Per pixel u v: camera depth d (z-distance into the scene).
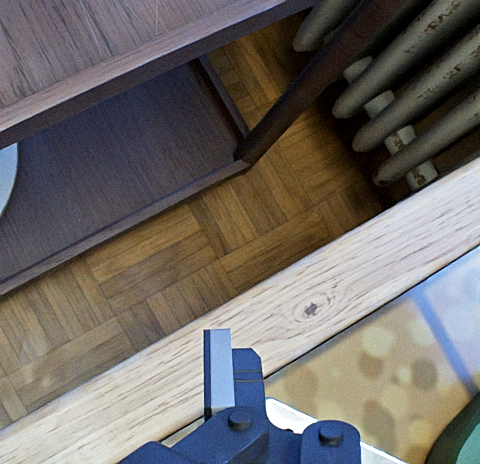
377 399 0.647
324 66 0.941
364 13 0.839
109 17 0.602
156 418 0.602
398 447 0.643
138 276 1.297
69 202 1.165
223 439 0.197
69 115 0.592
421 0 1.080
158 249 1.314
